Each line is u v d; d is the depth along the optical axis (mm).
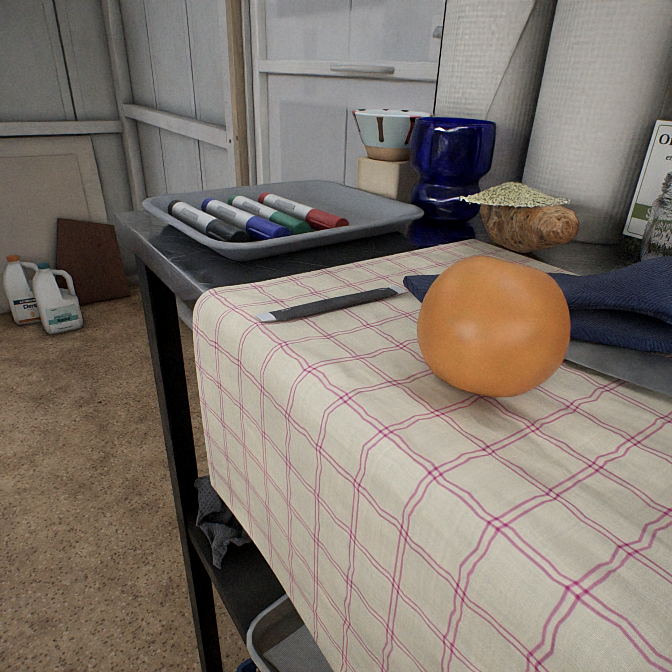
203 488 685
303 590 311
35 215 2292
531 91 540
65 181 2322
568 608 151
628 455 215
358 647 261
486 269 223
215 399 359
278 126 1350
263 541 359
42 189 2280
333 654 292
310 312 322
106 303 2462
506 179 579
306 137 1253
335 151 1169
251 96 1361
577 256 462
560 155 485
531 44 517
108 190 2478
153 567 1178
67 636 1030
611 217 486
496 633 170
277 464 296
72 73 2210
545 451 216
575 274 416
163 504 1348
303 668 537
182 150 1930
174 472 673
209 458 411
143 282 554
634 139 453
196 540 684
